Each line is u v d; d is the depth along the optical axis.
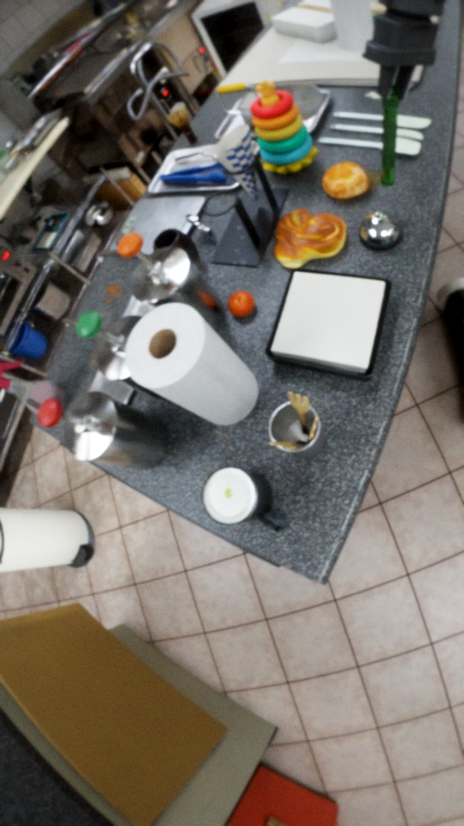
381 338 0.558
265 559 0.597
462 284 1.111
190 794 0.729
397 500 1.234
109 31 1.598
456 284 1.126
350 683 1.118
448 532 1.123
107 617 1.633
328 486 0.542
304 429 0.555
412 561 1.154
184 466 0.658
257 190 0.745
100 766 0.701
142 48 1.390
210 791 0.759
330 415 0.568
